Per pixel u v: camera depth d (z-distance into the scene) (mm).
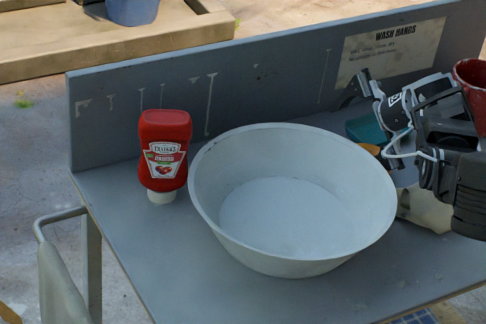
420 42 1683
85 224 1517
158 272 1301
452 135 1184
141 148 1354
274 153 1468
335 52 1585
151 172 1376
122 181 1456
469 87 1588
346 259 1281
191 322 1231
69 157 1444
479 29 1747
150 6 3288
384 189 1367
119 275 2364
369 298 1301
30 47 3028
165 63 1407
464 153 1040
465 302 2409
